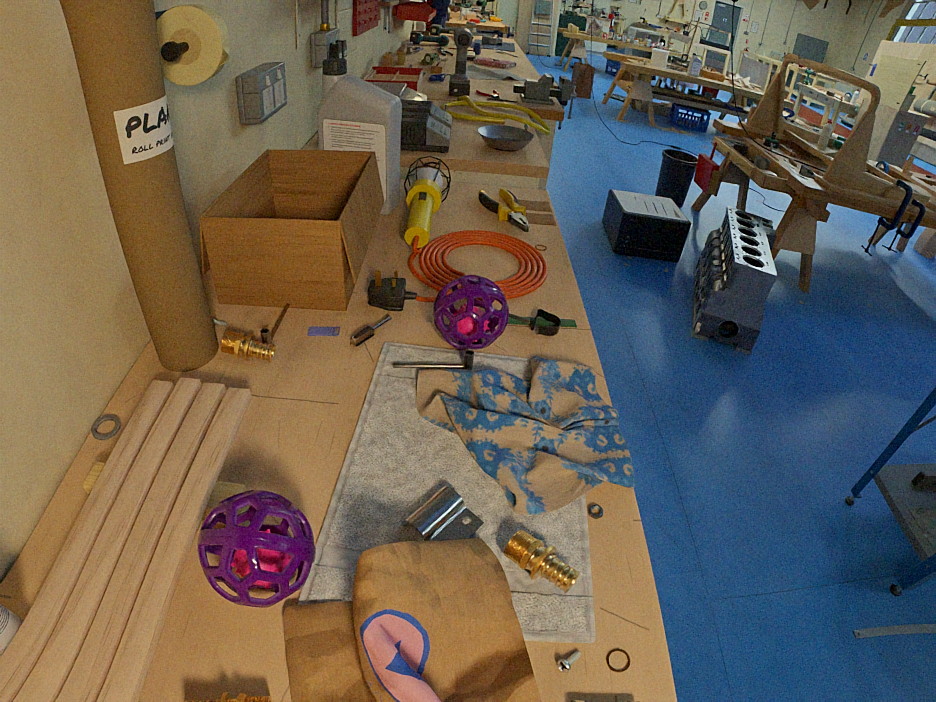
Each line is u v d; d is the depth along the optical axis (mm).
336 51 1151
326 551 402
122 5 318
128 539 351
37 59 339
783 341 2249
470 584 358
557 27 8176
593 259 2692
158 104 392
